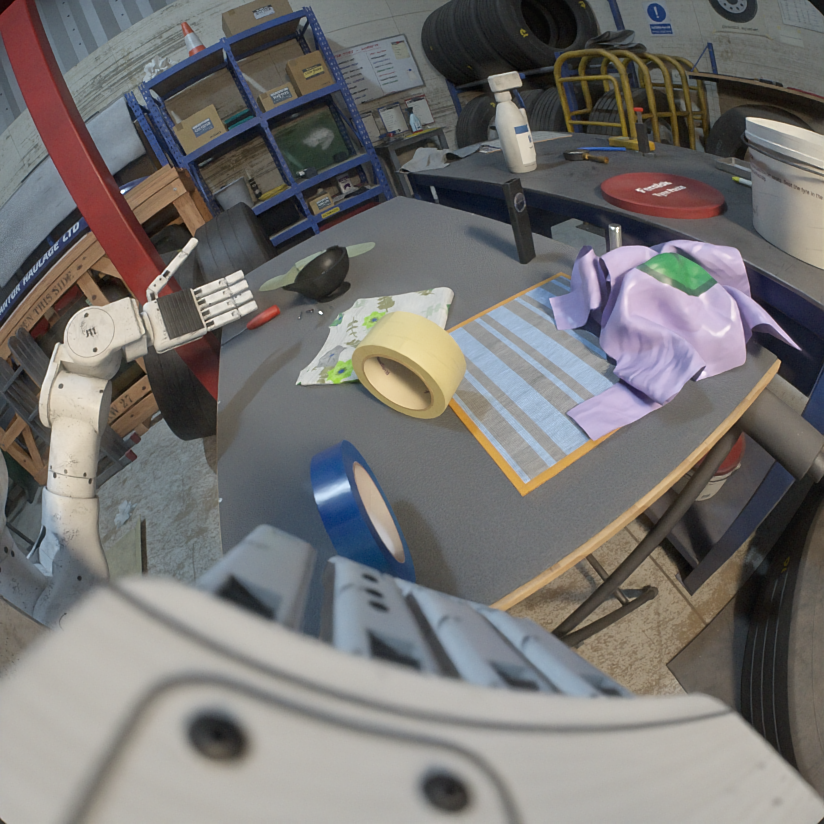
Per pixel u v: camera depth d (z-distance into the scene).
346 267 0.686
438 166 0.971
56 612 0.267
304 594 0.053
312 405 0.491
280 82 2.271
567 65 1.598
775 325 0.243
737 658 0.588
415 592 0.085
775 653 0.427
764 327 0.274
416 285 0.624
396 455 0.386
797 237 0.250
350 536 0.216
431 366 0.334
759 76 0.859
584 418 0.328
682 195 0.417
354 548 0.216
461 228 0.752
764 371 0.285
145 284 0.797
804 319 0.266
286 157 2.751
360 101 2.635
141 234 0.752
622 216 0.486
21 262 1.646
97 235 0.656
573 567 0.983
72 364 0.356
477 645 0.056
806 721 0.239
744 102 1.118
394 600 0.066
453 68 2.379
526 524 0.291
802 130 0.209
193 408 1.494
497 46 1.766
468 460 0.353
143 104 1.851
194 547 1.509
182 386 1.407
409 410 0.407
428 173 0.952
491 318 0.487
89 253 1.595
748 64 0.859
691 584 0.766
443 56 2.274
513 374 0.405
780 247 0.286
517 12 1.441
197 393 1.456
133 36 1.337
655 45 1.353
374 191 2.698
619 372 0.331
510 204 0.494
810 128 0.758
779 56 0.605
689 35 1.052
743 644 0.604
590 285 0.353
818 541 0.463
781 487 0.394
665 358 0.297
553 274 0.520
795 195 0.217
